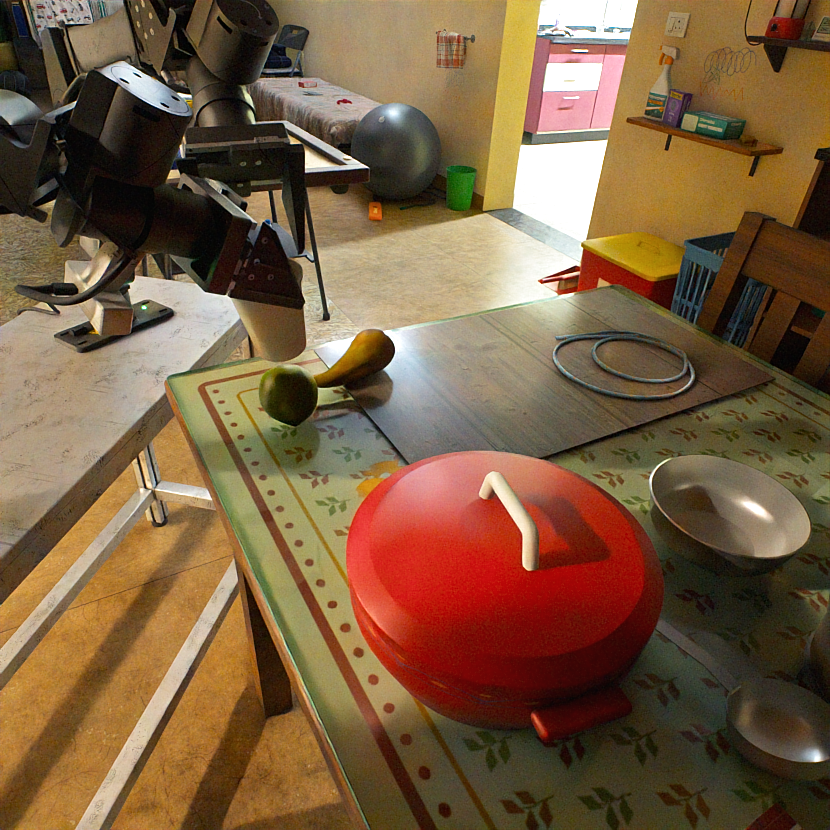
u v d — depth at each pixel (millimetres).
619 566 484
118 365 999
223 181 645
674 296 2514
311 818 1121
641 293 2563
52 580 1505
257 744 1220
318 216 3786
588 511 530
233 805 1130
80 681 1303
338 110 4381
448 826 438
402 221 3802
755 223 1034
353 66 5085
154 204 496
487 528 496
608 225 3179
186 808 1122
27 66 5024
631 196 3010
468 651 421
